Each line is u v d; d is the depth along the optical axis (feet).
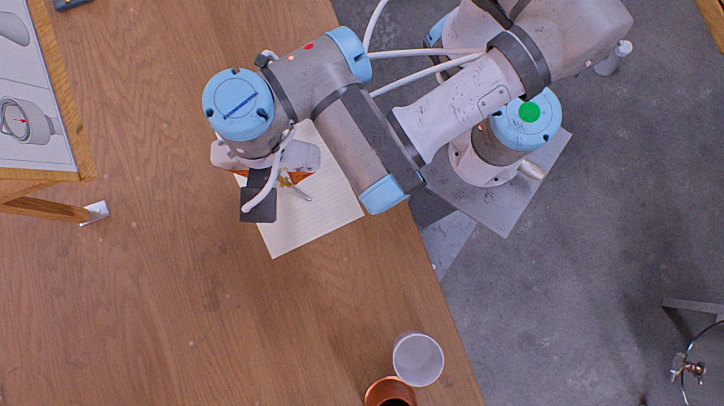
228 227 2.489
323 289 2.447
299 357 2.410
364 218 2.486
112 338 2.431
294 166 1.909
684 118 5.475
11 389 2.408
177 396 2.395
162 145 2.544
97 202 2.512
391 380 2.287
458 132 1.385
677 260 5.293
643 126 5.470
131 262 2.474
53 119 1.808
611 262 5.299
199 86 2.579
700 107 5.488
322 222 2.486
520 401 5.141
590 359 5.183
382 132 1.359
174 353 2.419
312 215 2.490
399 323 2.423
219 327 2.431
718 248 5.303
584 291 5.266
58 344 2.431
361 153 1.379
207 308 2.443
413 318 2.425
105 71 2.594
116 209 2.507
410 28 5.638
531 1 1.263
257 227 2.488
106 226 2.497
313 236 2.478
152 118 2.561
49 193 2.521
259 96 1.332
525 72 1.267
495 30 1.677
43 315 2.449
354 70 1.438
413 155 1.369
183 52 2.602
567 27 1.226
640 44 5.582
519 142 1.926
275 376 2.401
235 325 2.432
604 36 1.199
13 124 1.651
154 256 2.477
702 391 3.994
